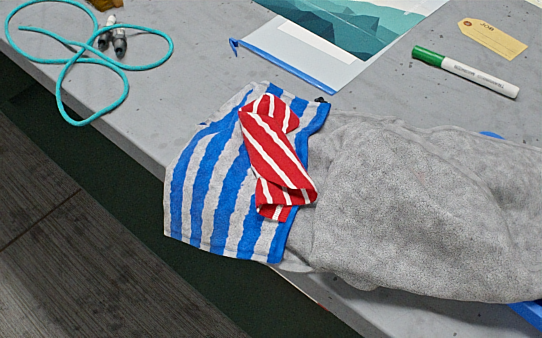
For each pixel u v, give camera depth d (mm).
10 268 1487
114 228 1576
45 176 1708
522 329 431
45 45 692
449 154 471
